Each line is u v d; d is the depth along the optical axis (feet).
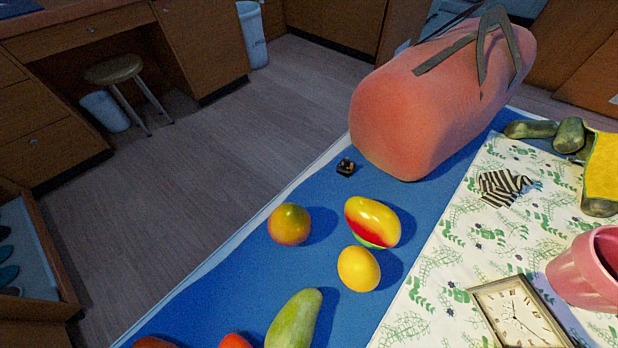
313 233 1.665
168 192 4.284
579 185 1.864
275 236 1.420
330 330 1.312
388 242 1.442
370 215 1.440
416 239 1.624
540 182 1.889
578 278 1.227
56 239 3.767
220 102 5.949
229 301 1.410
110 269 3.460
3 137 3.428
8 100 3.276
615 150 1.666
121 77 4.094
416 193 1.854
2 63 3.069
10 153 3.573
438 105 1.391
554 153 2.081
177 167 4.648
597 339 1.259
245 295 1.428
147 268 3.458
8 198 3.786
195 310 1.384
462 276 1.467
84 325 3.032
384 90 1.512
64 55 4.459
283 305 1.392
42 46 3.251
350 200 1.554
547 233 1.627
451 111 1.449
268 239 1.643
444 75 1.471
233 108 5.785
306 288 1.311
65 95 4.768
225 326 1.333
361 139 1.977
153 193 4.277
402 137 1.582
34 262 3.200
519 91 5.978
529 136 2.099
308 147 4.913
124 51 5.117
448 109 1.430
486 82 1.514
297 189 1.898
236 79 6.193
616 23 4.659
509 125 2.118
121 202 4.172
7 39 2.998
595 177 1.692
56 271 3.029
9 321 2.275
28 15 3.004
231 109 5.762
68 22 3.316
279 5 7.562
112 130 5.258
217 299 1.417
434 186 1.891
